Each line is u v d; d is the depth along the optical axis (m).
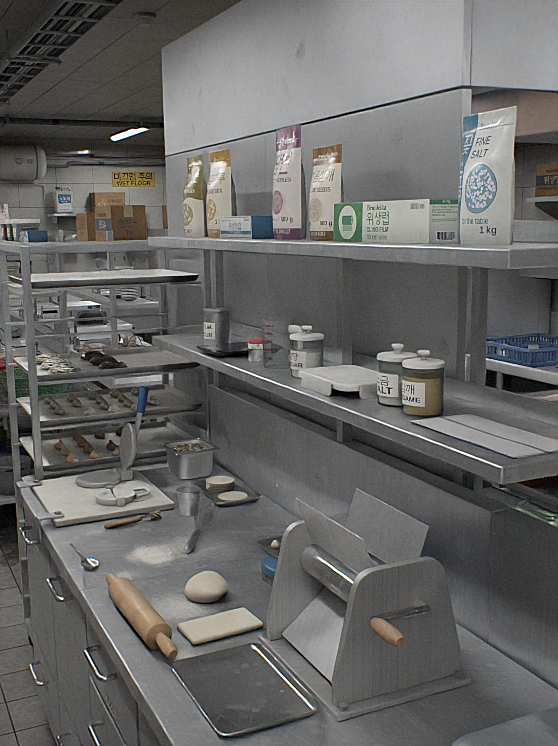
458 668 1.597
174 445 2.979
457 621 1.839
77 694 2.244
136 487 2.733
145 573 2.111
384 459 2.085
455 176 1.814
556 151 5.239
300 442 2.452
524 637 1.646
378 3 2.017
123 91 6.138
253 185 2.742
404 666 1.543
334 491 2.292
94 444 3.300
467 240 1.485
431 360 1.685
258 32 2.612
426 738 1.423
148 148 9.822
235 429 2.892
